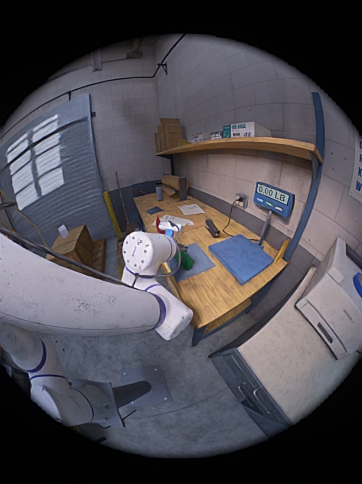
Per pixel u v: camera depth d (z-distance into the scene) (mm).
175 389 635
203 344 988
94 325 106
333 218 305
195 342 784
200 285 595
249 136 415
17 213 1123
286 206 465
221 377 690
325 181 284
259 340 285
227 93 455
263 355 240
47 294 67
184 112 1004
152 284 327
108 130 1417
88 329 99
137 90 1051
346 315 105
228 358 434
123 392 331
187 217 1167
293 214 552
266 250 747
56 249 1322
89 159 1549
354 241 195
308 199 398
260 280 572
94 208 2087
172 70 585
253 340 291
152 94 1209
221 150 884
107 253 2184
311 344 191
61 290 83
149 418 355
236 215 1050
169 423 320
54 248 1349
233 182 935
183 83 676
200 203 1466
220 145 678
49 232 1787
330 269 192
